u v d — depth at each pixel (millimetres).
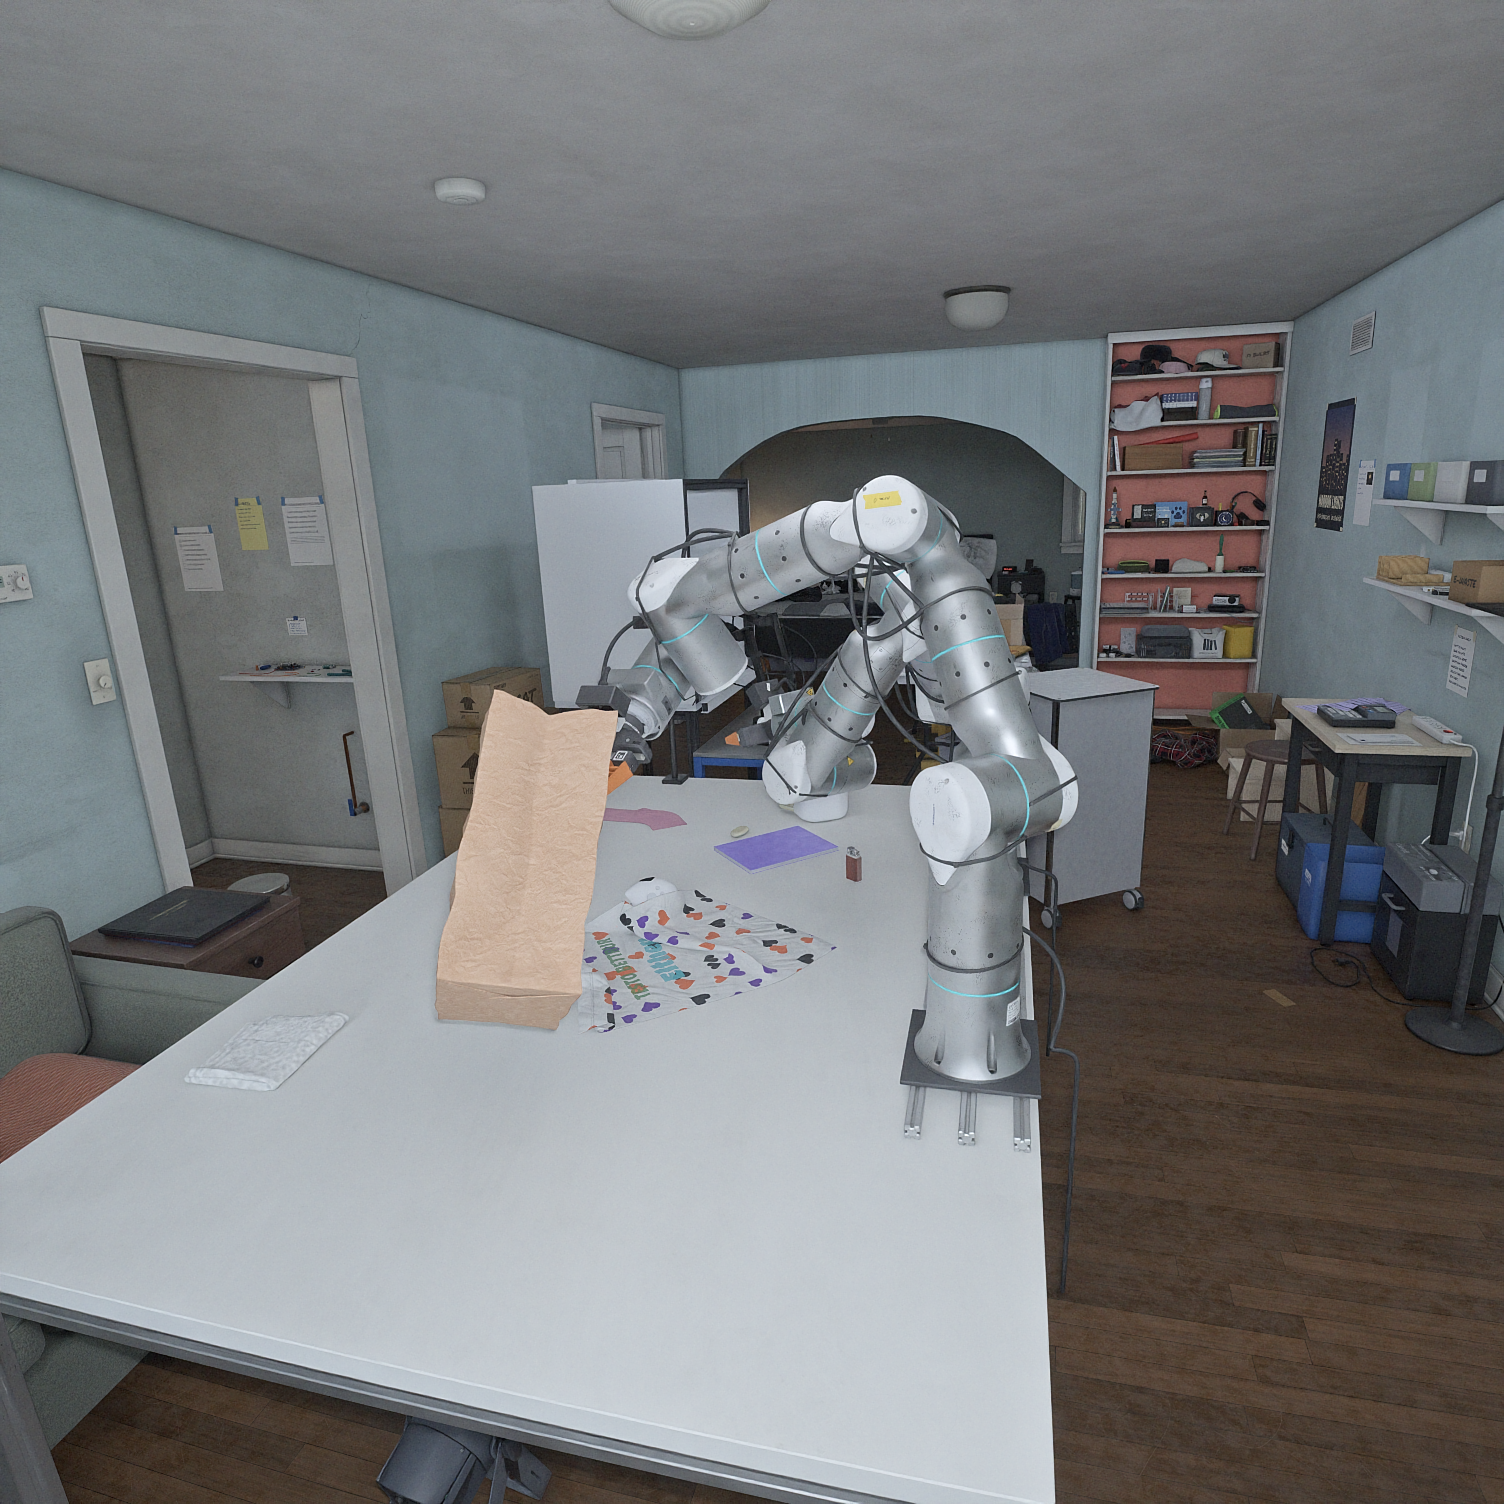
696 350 5683
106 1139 1230
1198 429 5784
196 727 4356
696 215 2865
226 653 4196
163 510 4079
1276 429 5554
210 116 1956
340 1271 1004
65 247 2327
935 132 2248
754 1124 1218
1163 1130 2379
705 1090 1291
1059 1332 1824
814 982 1562
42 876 2334
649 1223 1058
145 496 4084
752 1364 880
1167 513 5875
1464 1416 1611
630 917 1750
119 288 2476
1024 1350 882
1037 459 9369
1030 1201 1067
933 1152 1153
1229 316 5116
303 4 1533
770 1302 948
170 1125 1255
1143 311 4876
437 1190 1121
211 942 2332
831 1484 794
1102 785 3402
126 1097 1318
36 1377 1481
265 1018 1485
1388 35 1788
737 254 3371
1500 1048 2620
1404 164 2577
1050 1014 1945
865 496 1233
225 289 2812
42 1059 1861
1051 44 1799
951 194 2750
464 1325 933
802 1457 793
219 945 2326
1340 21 1728
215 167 2253
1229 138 2345
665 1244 1027
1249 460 5594
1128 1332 1816
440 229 2886
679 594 1390
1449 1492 1490
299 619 4042
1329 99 2104
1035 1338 894
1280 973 3094
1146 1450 1589
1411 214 3103
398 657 3681
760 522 10266
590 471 5257
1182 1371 1729
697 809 2429
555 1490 1565
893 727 6407
